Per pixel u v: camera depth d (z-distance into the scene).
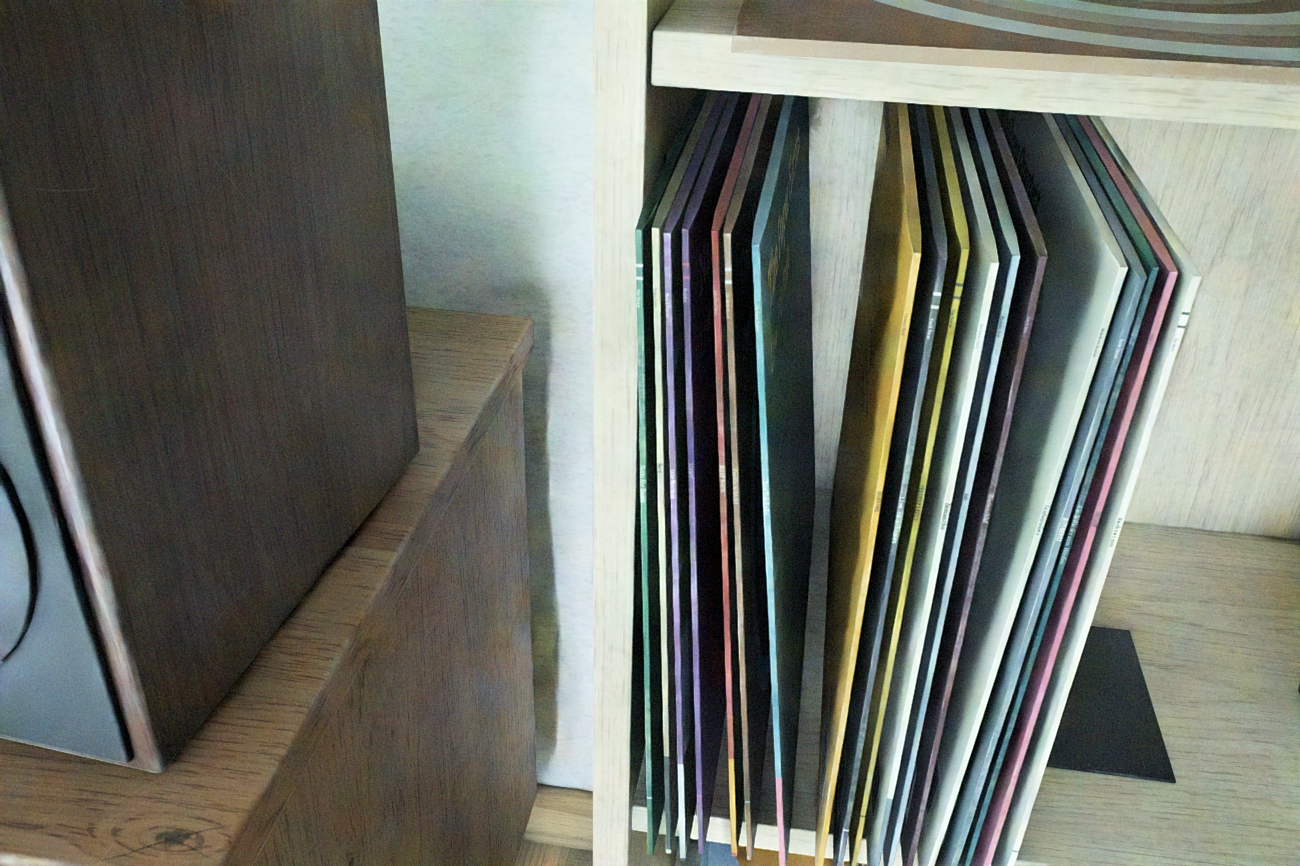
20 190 0.292
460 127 0.756
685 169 0.437
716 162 0.451
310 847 0.469
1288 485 0.761
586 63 0.722
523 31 0.718
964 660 0.508
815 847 0.547
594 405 0.445
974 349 0.382
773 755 0.600
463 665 0.678
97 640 0.361
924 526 0.456
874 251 0.585
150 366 0.354
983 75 0.366
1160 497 0.780
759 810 0.569
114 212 0.327
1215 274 0.696
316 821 0.472
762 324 0.392
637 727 0.562
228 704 0.429
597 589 0.492
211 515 0.399
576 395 0.849
